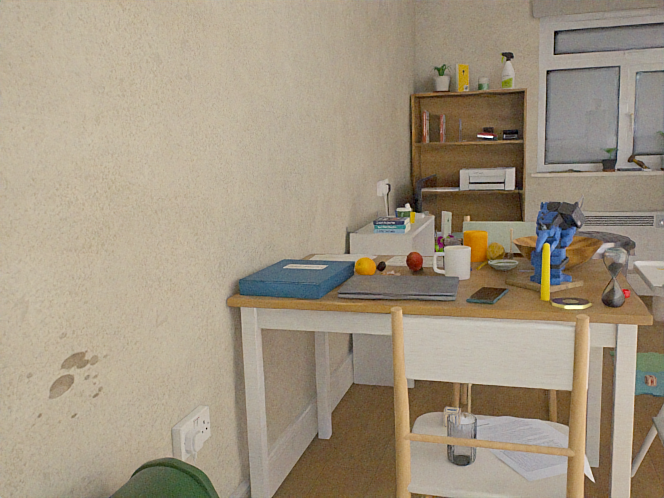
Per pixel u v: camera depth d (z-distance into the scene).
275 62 2.171
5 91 1.048
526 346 1.201
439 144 4.629
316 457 2.413
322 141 2.686
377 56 3.648
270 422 2.177
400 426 1.317
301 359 2.473
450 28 4.779
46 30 1.136
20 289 1.086
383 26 3.788
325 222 2.744
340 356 3.002
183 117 1.594
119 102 1.342
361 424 2.684
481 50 4.743
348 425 2.679
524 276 1.905
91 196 1.260
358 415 2.774
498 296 1.694
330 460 2.387
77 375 1.229
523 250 2.055
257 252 2.049
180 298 1.593
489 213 4.889
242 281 1.840
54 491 1.173
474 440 1.283
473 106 4.793
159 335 1.504
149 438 1.470
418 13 4.826
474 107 4.793
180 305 1.594
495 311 1.607
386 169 3.931
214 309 1.770
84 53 1.234
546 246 1.655
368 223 3.500
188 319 1.633
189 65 1.618
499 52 4.710
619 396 1.583
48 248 1.149
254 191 2.019
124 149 1.362
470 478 1.360
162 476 1.219
